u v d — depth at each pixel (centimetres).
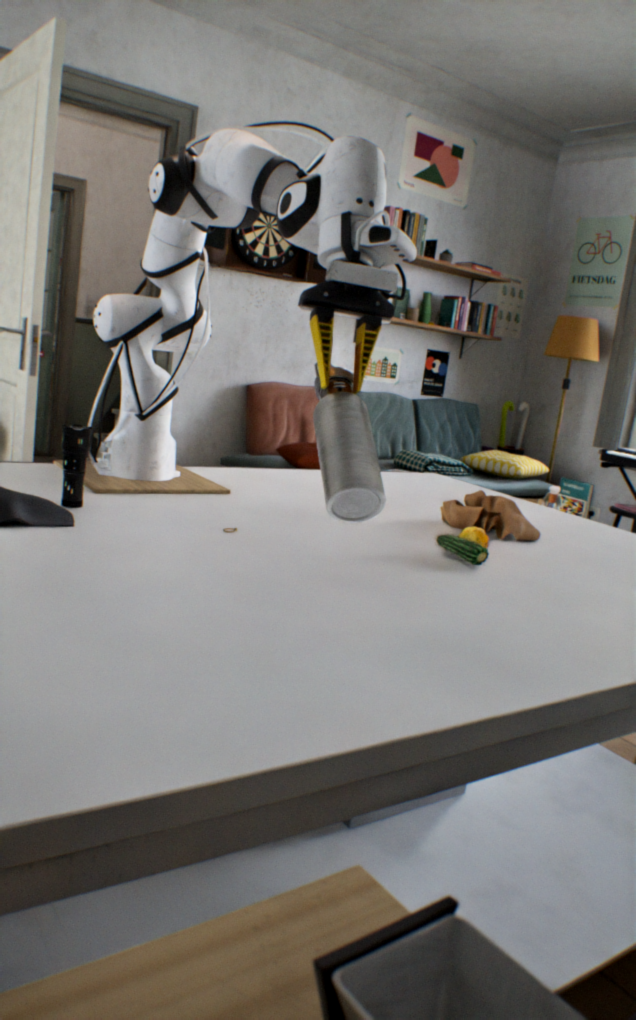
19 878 51.3
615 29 328.9
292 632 90.2
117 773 56.7
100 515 133.0
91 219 592.8
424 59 396.4
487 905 126.5
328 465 92.9
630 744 244.2
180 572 107.2
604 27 328.7
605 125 456.2
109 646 79.3
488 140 480.7
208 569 110.3
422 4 333.3
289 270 417.7
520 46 362.7
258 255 400.1
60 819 50.9
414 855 137.7
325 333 100.3
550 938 120.2
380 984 26.7
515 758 80.1
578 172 509.0
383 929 27.7
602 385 498.7
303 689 75.4
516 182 503.8
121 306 154.3
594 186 499.4
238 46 370.9
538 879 134.8
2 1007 26.9
